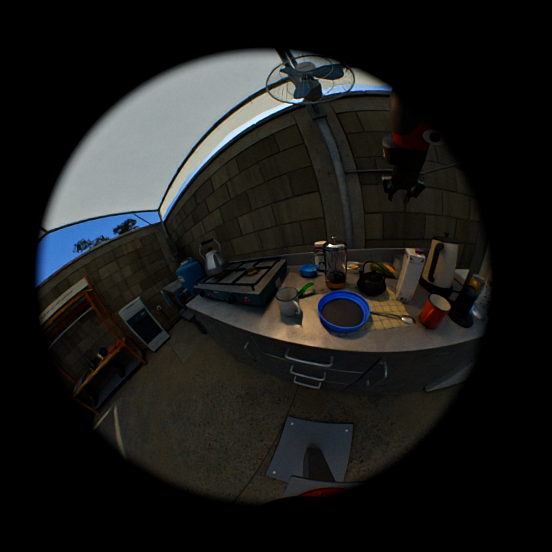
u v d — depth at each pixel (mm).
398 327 182
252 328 393
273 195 779
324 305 385
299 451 219
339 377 343
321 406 491
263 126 449
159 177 813
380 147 227
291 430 381
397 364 166
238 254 1273
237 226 1084
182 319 2114
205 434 361
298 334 318
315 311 379
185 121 300
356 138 276
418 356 114
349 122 217
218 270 701
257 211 911
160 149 444
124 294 1152
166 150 498
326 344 256
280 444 294
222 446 284
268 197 804
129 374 779
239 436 376
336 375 342
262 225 963
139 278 1422
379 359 200
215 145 625
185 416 484
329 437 253
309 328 324
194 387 799
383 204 434
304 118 319
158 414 413
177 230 1674
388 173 302
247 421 496
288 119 360
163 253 1843
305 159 526
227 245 1283
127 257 1202
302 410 510
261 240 1055
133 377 754
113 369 624
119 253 1060
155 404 509
